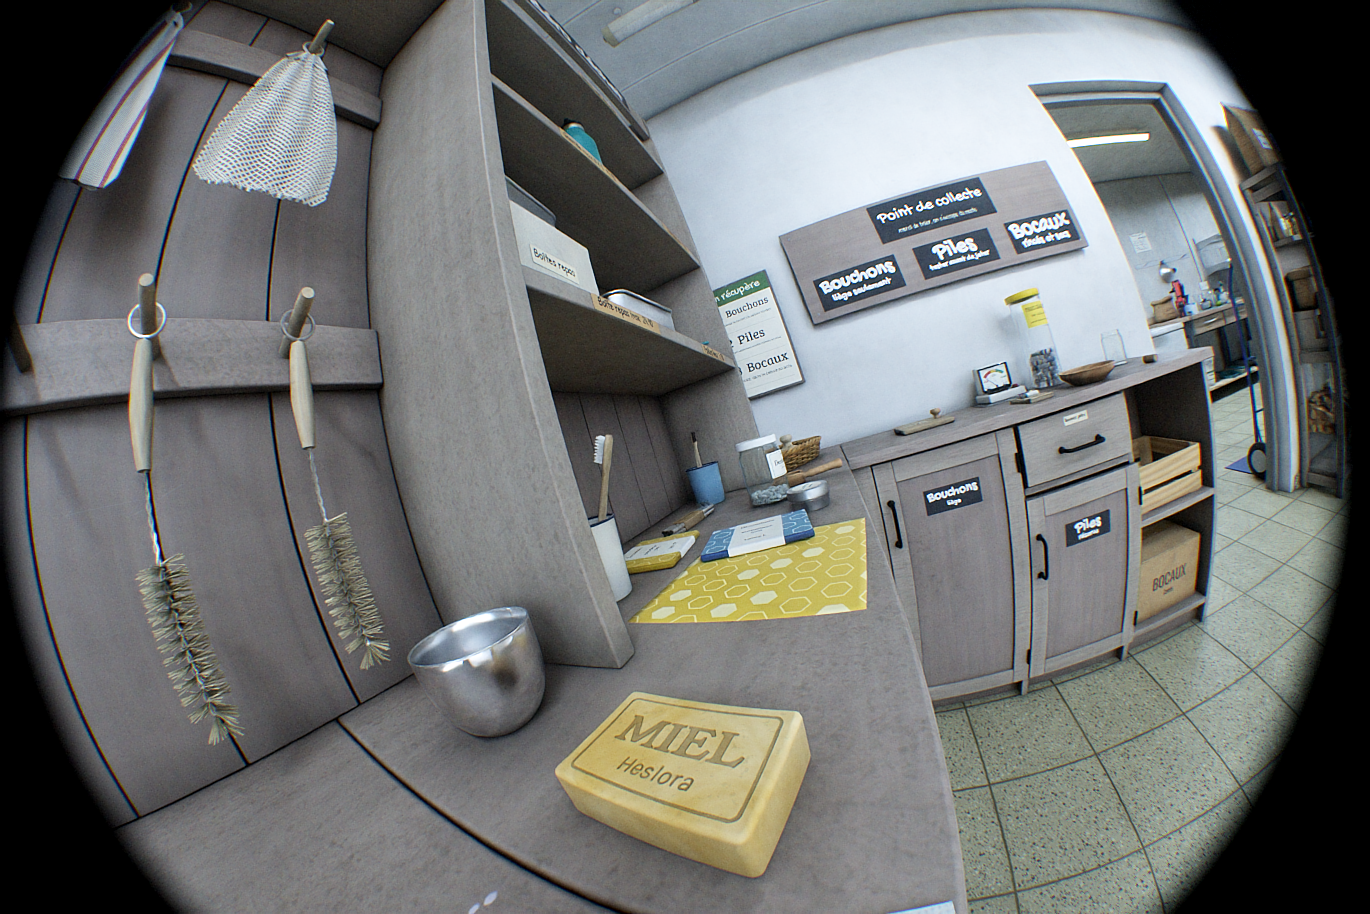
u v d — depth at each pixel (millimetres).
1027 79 628
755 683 174
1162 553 506
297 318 189
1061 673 662
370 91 292
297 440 229
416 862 77
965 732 695
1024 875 252
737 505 696
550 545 233
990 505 714
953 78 772
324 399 258
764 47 961
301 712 167
